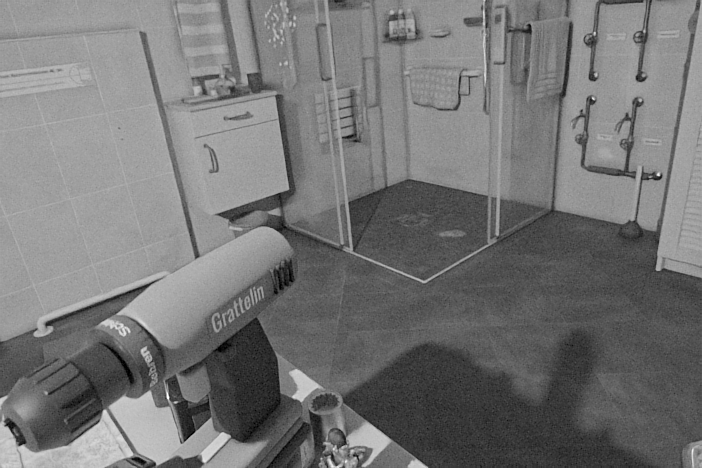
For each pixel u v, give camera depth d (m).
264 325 2.102
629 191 2.603
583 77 2.589
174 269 2.642
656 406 1.487
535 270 2.315
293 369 0.590
